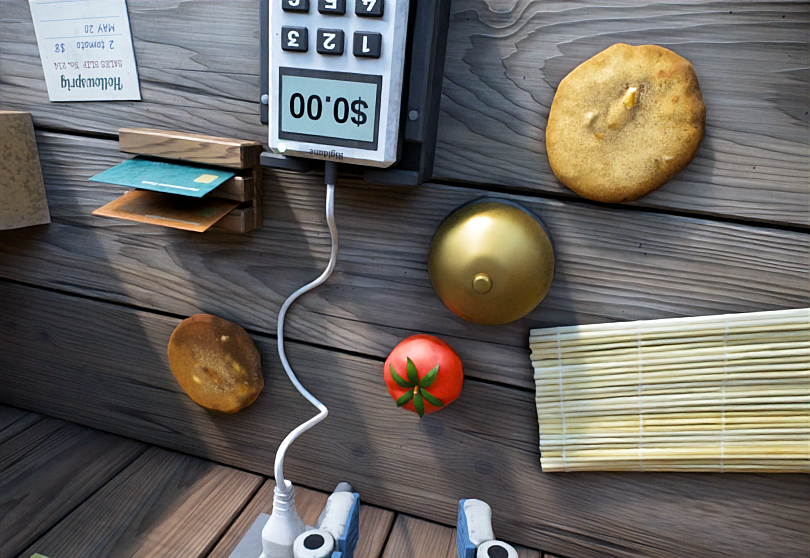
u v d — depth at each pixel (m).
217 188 0.355
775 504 0.353
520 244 0.301
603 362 0.344
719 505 0.363
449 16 0.308
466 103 0.323
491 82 0.316
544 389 0.357
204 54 0.357
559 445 0.368
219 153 0.346
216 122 0.370
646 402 0.346
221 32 0.349
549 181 0.325
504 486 0.403
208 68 0.359
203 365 0.423
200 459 0.481
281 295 0.402
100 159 0.405
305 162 0.313
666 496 0.371
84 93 0.388
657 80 0.282
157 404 0.470
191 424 0.467
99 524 0.400
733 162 0.297
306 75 0.282
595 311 0.344
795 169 0.290
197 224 0.333
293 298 0.394
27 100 0.405
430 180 0.360
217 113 0.368
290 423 0.438
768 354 0.316
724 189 0.302
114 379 0.474
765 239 0.305
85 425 0.505
